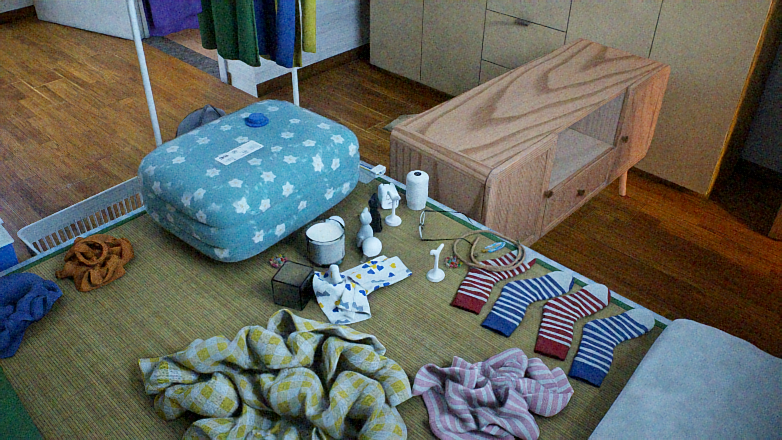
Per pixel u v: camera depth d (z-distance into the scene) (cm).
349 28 398.9
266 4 231.2
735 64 251.0
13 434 110.5
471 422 128.7
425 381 135.5
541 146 200.9
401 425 129.8
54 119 344.0
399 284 166.0
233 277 167.0
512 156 194.5
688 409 118.8
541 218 224.5
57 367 141.6
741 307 234.6
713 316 230.7
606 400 137.1
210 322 153.9
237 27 230.2
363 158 315.4
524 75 243.0
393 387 131.3
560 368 140.3
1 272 167.9
